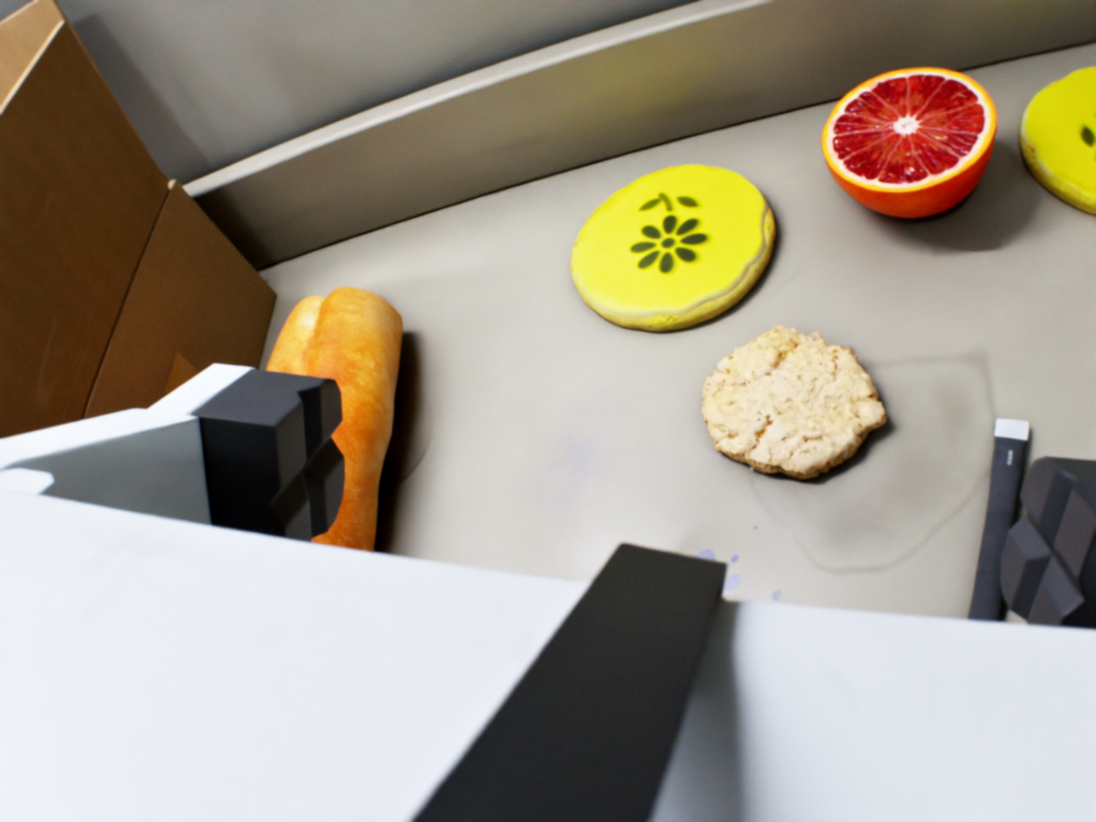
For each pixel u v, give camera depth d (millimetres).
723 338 365
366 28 409
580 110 429
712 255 377
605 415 366
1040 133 345
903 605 276
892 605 278
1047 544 83
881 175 332
